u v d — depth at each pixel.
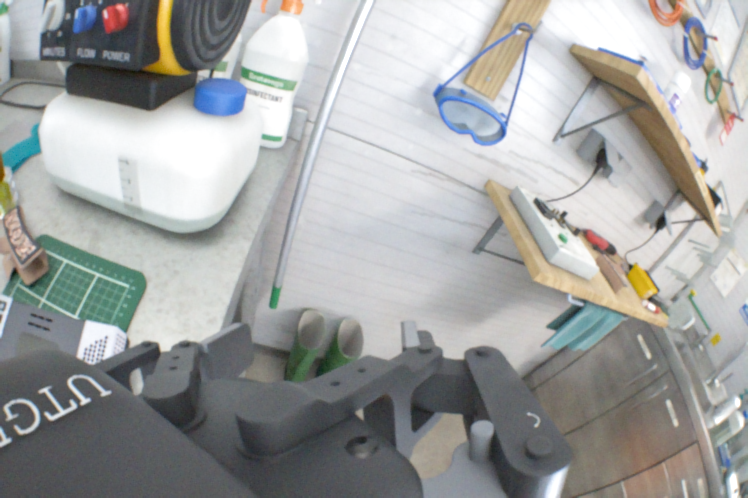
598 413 0.910
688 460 0.440
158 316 0.203
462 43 0.438
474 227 0.717
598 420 0.895
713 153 0.535
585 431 0.930
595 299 0.487
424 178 0.622
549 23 0.398
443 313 0.952
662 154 0.511
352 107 0.513
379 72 0.472
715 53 0.322
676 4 0.270
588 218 0.711
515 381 0.064
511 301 0.936
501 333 1.074
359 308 0.910
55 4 0.064
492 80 0.467
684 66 0.386
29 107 0.221
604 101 0.491
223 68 0.364
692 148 0.537
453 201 0.664
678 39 0.345
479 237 0.740
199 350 0.098
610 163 0.485
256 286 0.706
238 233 0.311
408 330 0.118
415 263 0.790
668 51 0.375
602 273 0.579
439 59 0.458
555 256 0.440
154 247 0.243
